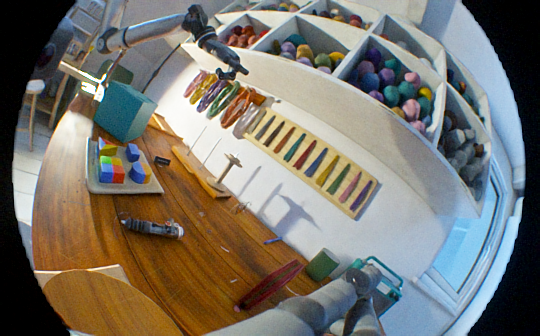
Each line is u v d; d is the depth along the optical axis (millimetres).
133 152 261
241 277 249
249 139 669
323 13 411
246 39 517
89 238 86
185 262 195
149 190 250
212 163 725
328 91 384
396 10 336
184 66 1023
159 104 1024
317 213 547
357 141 517
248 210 603
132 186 219
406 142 295
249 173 656
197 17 193
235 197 658
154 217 225
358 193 501
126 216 172
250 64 514
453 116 227
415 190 419
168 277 148
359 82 410
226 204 512
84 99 224
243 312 170
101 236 106
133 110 288
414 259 374
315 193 561
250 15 537
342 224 511
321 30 438
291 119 638
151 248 167
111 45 169
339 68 331
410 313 290
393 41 410
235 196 659
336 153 548
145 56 1189
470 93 193
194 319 115
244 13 530
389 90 305
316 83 387
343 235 502
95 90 285
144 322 55
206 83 764
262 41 438
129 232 155
